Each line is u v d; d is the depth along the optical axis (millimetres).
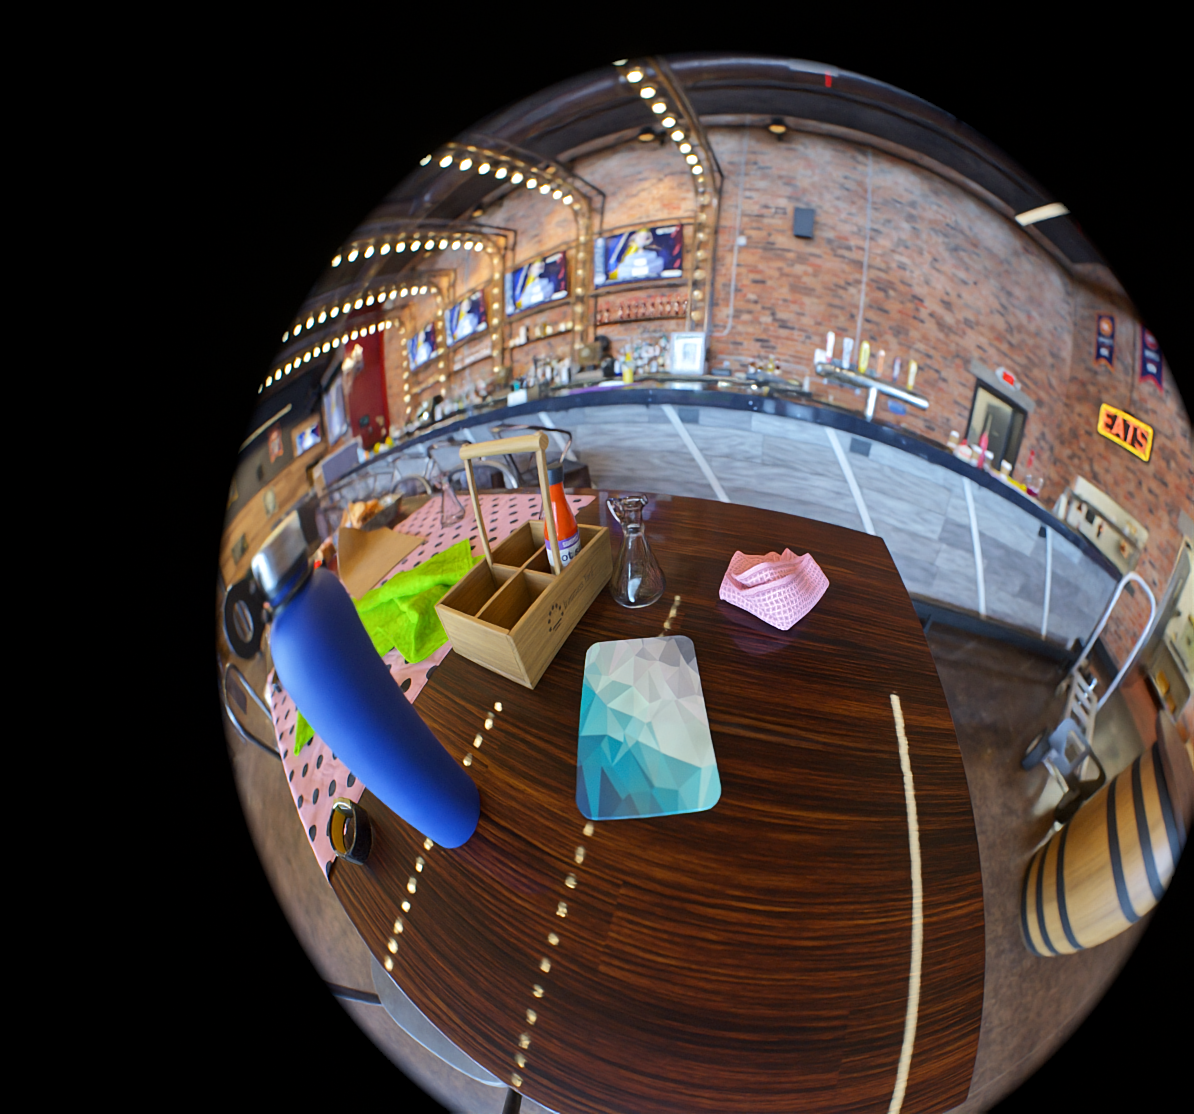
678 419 1607
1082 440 1972
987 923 633
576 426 1704
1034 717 1384
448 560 459
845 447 1526
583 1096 54
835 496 1702
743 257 2676
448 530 566
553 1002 111
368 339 2323
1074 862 418
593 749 267
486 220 1765
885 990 126
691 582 461
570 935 154
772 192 1911
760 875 206
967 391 2959
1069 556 1338
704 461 1732
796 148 1264
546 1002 109
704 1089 77
